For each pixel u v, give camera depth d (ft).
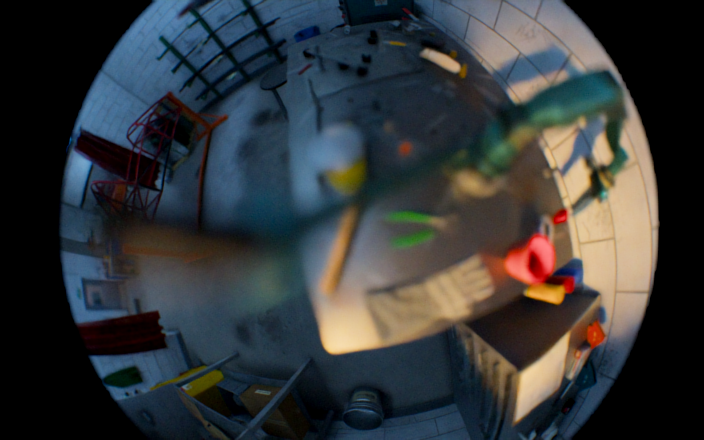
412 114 1.498
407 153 1.432
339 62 1.637
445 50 1.626
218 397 2.759
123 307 5.917
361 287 1.320
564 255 1.025
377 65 1.666
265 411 1.698
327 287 1.228
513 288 1.112
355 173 1.197
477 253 1.223
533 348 0.951
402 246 1.325
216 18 2.281
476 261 1.184
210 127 5.944
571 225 1.262
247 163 5.198
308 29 4.714
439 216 1.318
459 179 1.287
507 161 0.840
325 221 0.416
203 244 0.174
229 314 4.440
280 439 2.163
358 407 2.710
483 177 1.157
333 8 3.966
